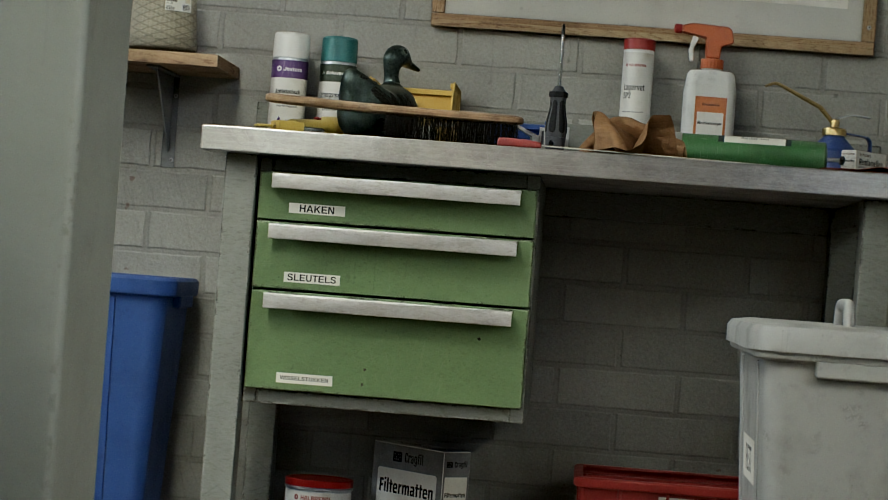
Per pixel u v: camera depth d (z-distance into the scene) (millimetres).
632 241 4092
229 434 3591
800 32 4066
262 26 4139
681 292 4085
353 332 3591
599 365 4092
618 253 4093
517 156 3525
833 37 4062
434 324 3584
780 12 4068
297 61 4013
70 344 1915
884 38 4070
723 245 4082
